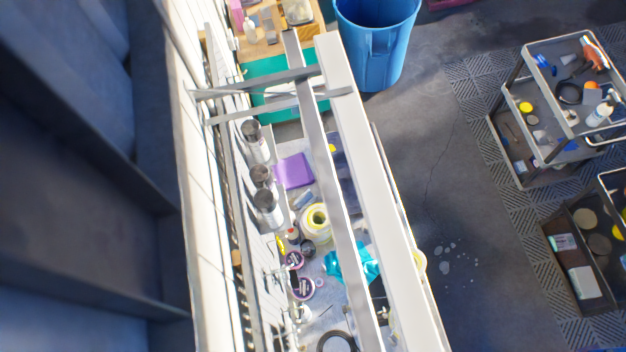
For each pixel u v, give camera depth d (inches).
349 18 135.76
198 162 41.11
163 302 29.00
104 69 31.85
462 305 112.77
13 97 17.72
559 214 105.42
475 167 128.31
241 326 42.78
